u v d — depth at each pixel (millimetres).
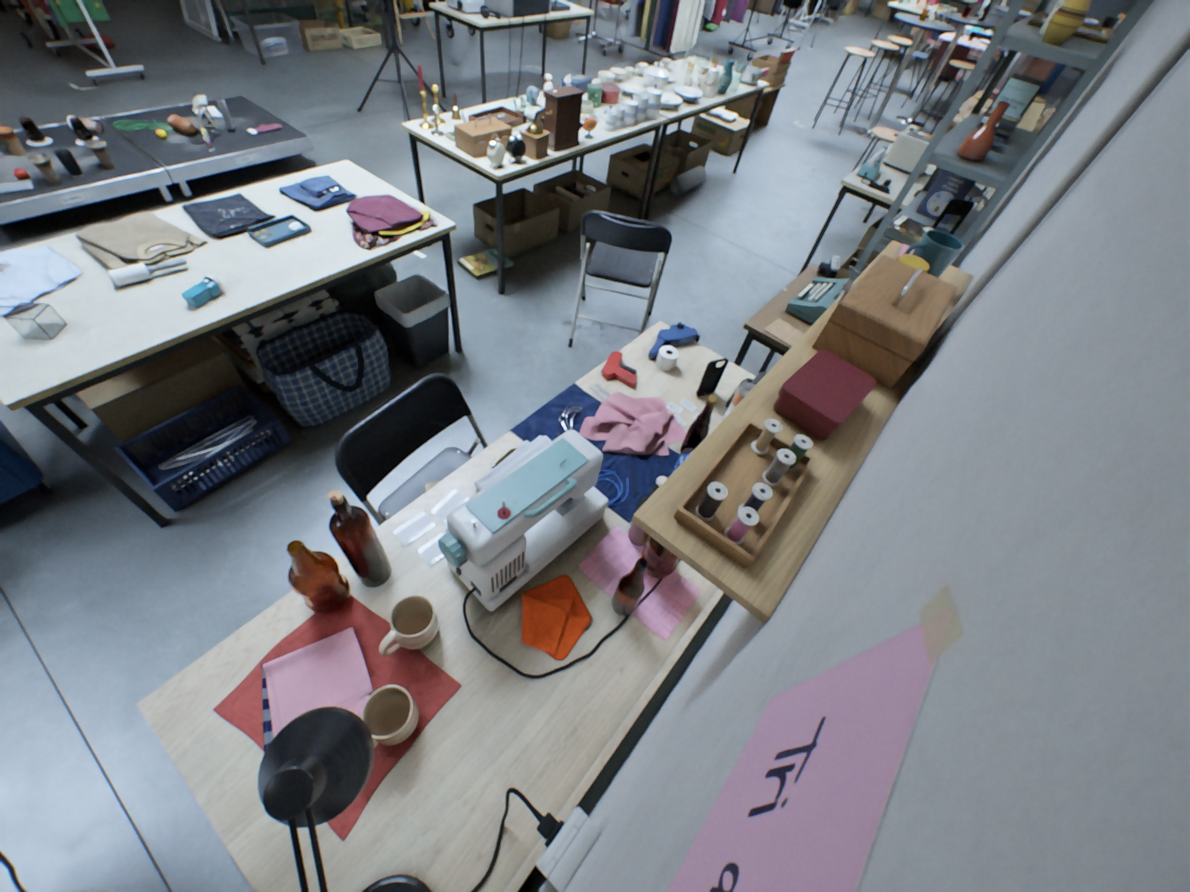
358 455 1409
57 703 1541
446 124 2877
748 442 722
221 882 1338
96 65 4596
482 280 3214
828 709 242
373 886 808
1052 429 226
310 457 2214
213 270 1794
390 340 2753
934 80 6283
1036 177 1481
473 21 4387
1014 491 219
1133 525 138
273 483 2110
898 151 3251
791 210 4457
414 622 1083
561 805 918
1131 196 371
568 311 3118
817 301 2172
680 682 1026
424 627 1079
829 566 464
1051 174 1096
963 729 146
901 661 207
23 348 1463
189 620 1735
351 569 1148
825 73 7787
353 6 6443
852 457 737
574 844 627
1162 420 158
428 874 837
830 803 183
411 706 900
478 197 3903
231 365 2172
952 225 2505
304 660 1009
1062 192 671
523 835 884
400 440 1524
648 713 1242
